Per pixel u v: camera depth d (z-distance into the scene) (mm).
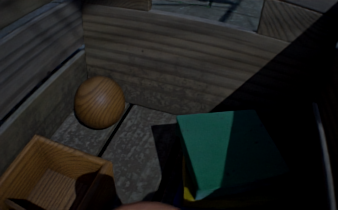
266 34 286
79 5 331
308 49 278
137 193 294
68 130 360
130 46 351
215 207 248
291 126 349
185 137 268
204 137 270
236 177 233
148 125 382
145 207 89
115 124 383
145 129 375
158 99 392
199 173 234
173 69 354
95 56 378
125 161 328
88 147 340
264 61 307
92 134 358
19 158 241
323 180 229
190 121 287
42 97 306
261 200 240
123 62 370
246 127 286
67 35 325
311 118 312
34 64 275
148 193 295
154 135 367
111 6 323
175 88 371
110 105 328
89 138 352
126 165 323
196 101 374
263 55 303
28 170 257
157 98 392
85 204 212
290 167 335
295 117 339
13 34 230
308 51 280
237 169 240
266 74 316
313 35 266
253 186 236
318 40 267
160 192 351
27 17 816
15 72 246
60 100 349
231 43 307
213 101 365
